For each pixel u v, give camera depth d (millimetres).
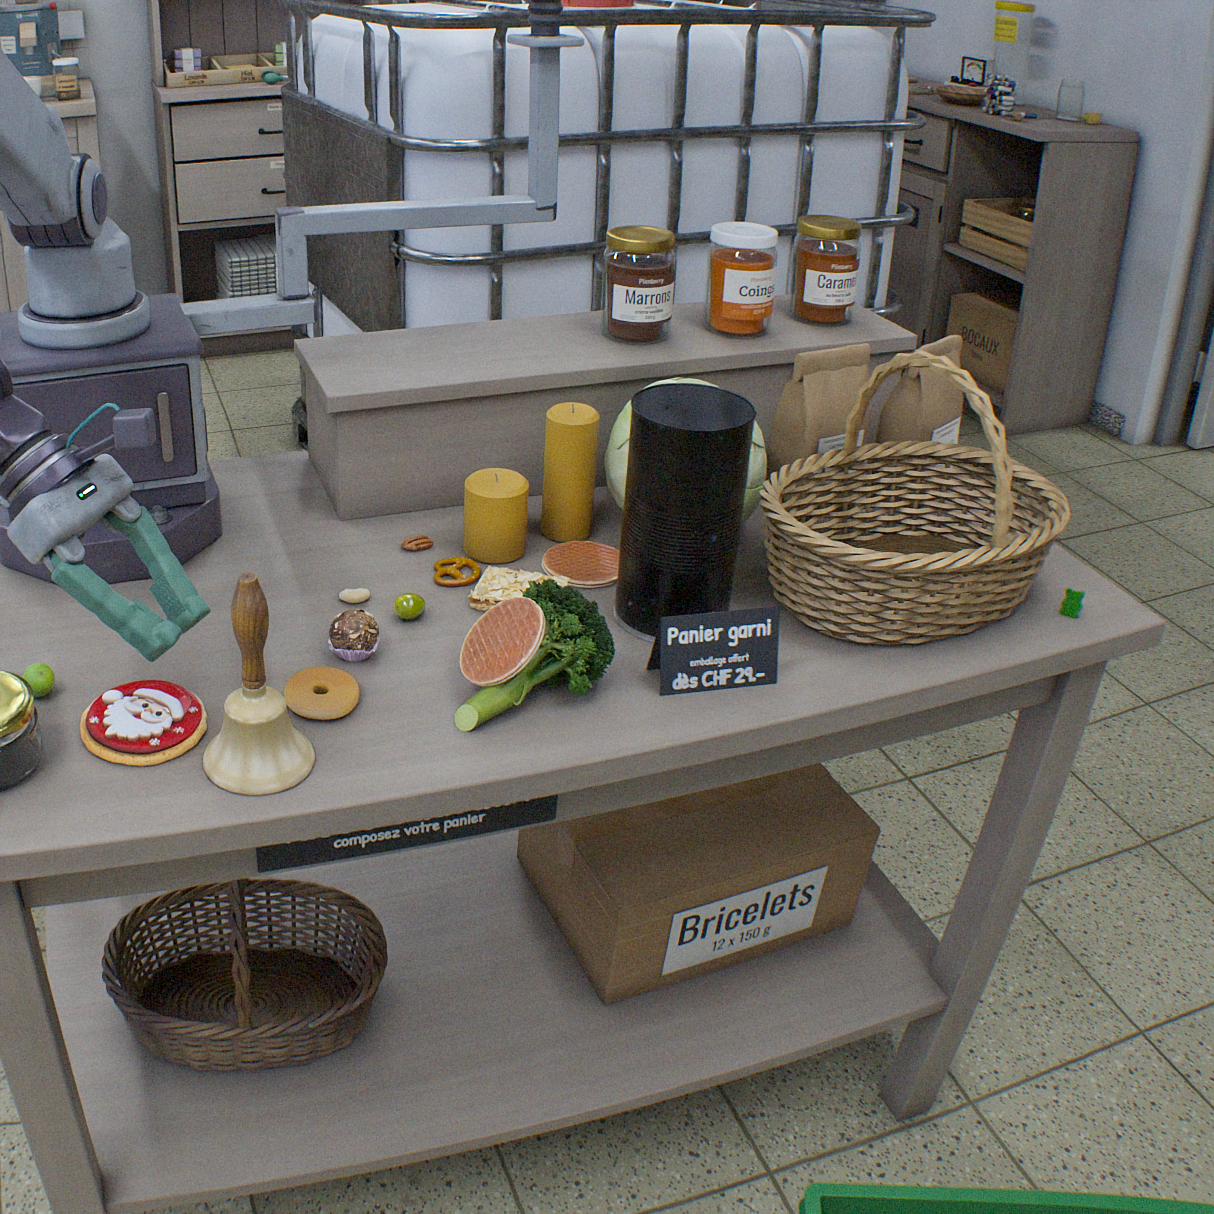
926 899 1604
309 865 888
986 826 1109
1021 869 1090
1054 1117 1231
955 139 3121
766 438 1271
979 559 892
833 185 2342
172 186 3615
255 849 870
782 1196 1194
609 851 1236
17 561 1122
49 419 1065
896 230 3441
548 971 1275
